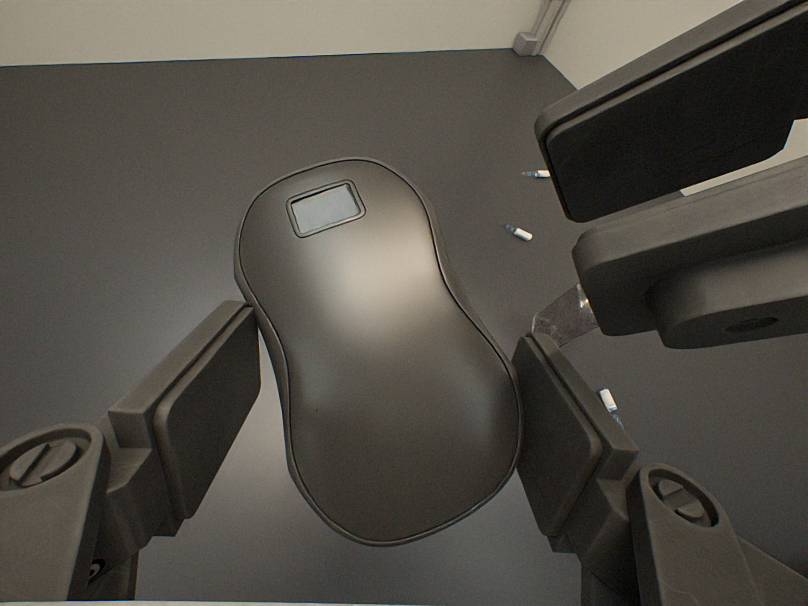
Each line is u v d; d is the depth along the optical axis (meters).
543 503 0.071
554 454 0.069
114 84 0.510
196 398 0.060
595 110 0.057
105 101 0.490
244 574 0.273
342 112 0.584
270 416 0.333
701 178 0.069
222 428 0.073
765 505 0.387
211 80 0.557
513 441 0.077
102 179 0.426
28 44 0.477
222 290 0.386
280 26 0.586
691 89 0.053
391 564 0.295
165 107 0.508
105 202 0.411
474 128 0.637
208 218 0.428
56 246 0.374
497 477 0.075
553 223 0.550
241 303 0.081
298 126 0.545
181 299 0.372
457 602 0.291
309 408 0.076
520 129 0.665
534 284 0.480
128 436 0.051
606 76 0.058
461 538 0.314
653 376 0.443
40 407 0.301
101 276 0.367
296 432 0.075
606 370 0.434
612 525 0.055
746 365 0.483
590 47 0.739
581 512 0.062
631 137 0.061
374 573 0.290
